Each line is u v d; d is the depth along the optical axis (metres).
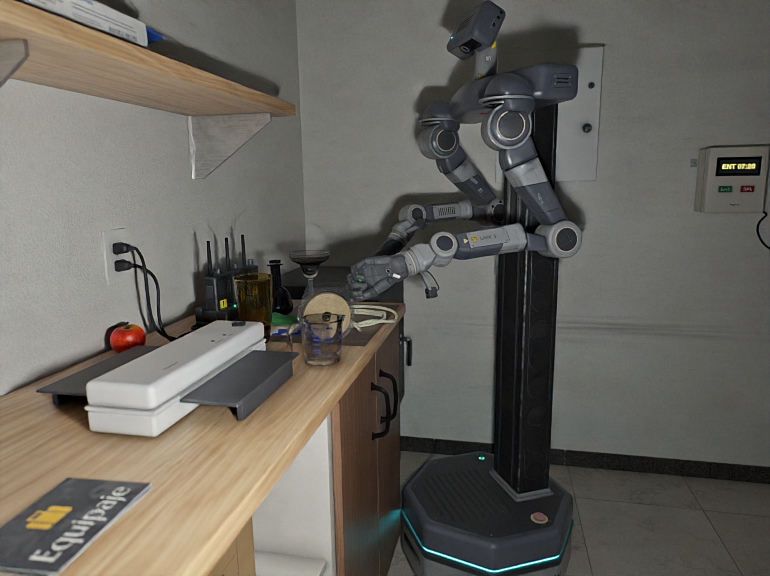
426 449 2.445
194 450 0.729
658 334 2.155
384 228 2.311
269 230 2.021
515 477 1.650
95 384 0.764
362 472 1.228
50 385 0.880
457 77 2.137
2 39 0.700
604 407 2.254
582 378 2.251
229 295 1.411
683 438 2.209
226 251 1.397
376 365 1.340
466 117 1.574
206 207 1.587
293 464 1.060
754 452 2.161
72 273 1.098
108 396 0.759
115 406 0.764
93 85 1.020
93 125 1.144
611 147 2.066
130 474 0.670
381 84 2.204
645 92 2.008
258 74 1.898
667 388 2.186
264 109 1.373
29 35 0.683
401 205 2.277
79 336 1.120
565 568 1.625
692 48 1.950
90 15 0.791
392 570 1.708
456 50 1.471
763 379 2.104
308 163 2.329
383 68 2.190
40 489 0.639
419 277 2.318
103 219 1.179
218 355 0.918
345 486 1.092
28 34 0.679
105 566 0.508
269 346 1.197
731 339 2.102
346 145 2.280
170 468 0.683
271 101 1.348
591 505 2.036
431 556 1.539
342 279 1.974
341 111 2.258
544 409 1.615
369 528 1.310
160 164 1.370
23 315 0.987
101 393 0.761
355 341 1.222
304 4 2.210
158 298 1.206
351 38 2.195
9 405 0.890
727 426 2.164
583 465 2.306
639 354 2.185
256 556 1.098
